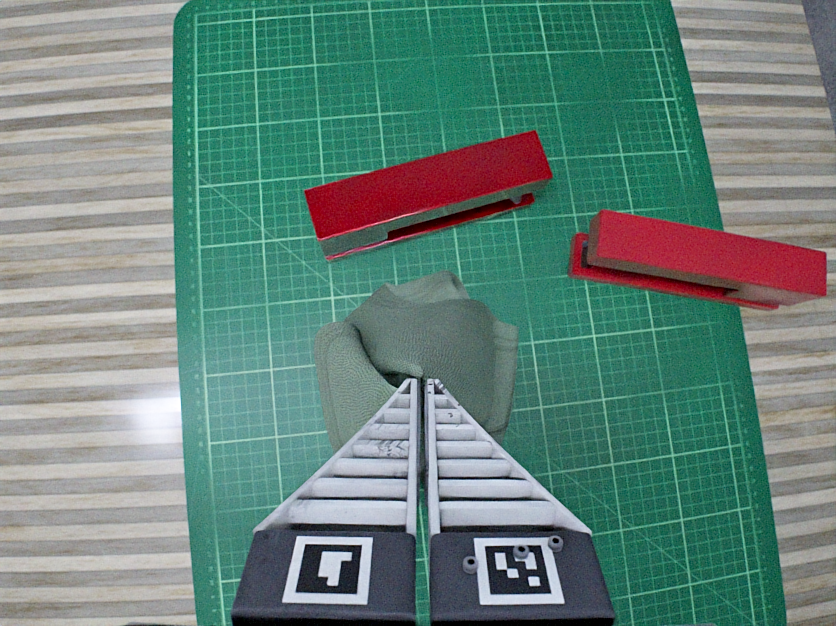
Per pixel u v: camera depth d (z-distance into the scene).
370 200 0.383
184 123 0.451
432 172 0.390
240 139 0.452
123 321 0.424
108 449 0.408
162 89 0.458
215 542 0.400
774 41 0.511
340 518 0.145
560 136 0.473
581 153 0.472
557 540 0.131
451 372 0.245
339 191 0.383
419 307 0.400
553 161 0.469
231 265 0.435
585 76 0.485
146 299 0.428
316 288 0.437
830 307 0.469
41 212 0.433
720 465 0.437
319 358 0.299
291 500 0.144
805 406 0.453
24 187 0.435
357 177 0.385
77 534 0.396
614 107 0.482
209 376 0.420
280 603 0.116
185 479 0.406
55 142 0.444
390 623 0.117
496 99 0.474
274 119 0.457
